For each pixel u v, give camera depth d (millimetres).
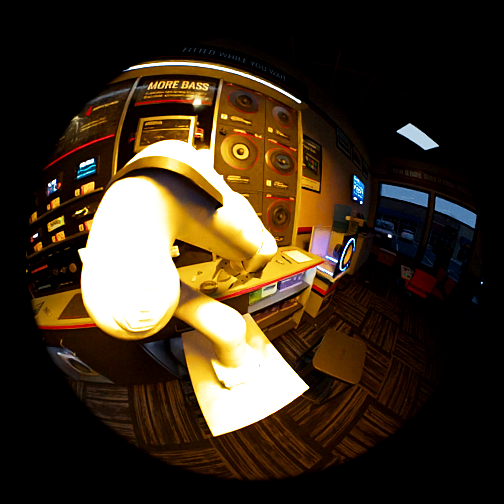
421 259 1869
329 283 1182
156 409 319
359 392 457
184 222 84
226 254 164
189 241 115
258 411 180
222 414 164
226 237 131
